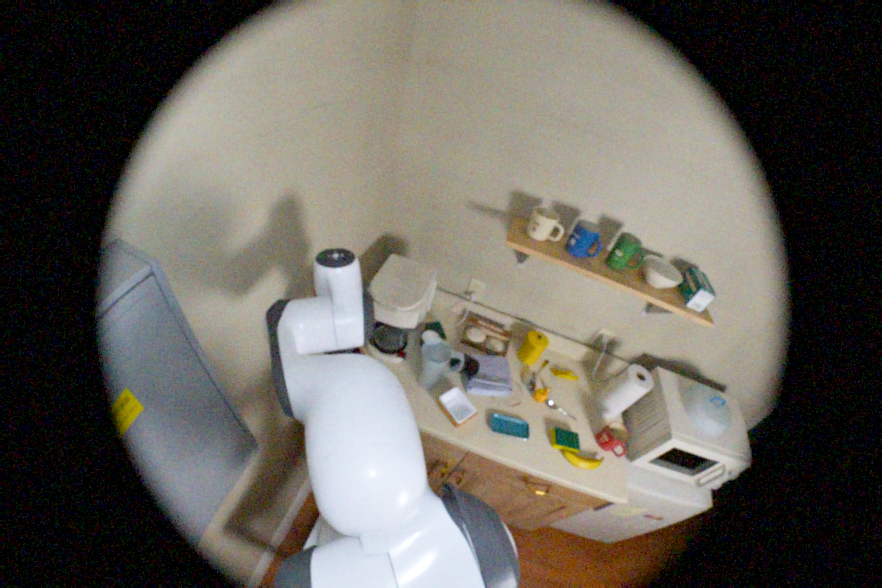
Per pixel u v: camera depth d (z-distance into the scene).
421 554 0.217
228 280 0.545
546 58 0.768
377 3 0.599
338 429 0.243
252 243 0.573
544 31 0.726
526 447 1.044
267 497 1.051
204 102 0.357
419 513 0.235
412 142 1.036
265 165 0.525
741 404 1.291
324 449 0.235
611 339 1.305
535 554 1.531
